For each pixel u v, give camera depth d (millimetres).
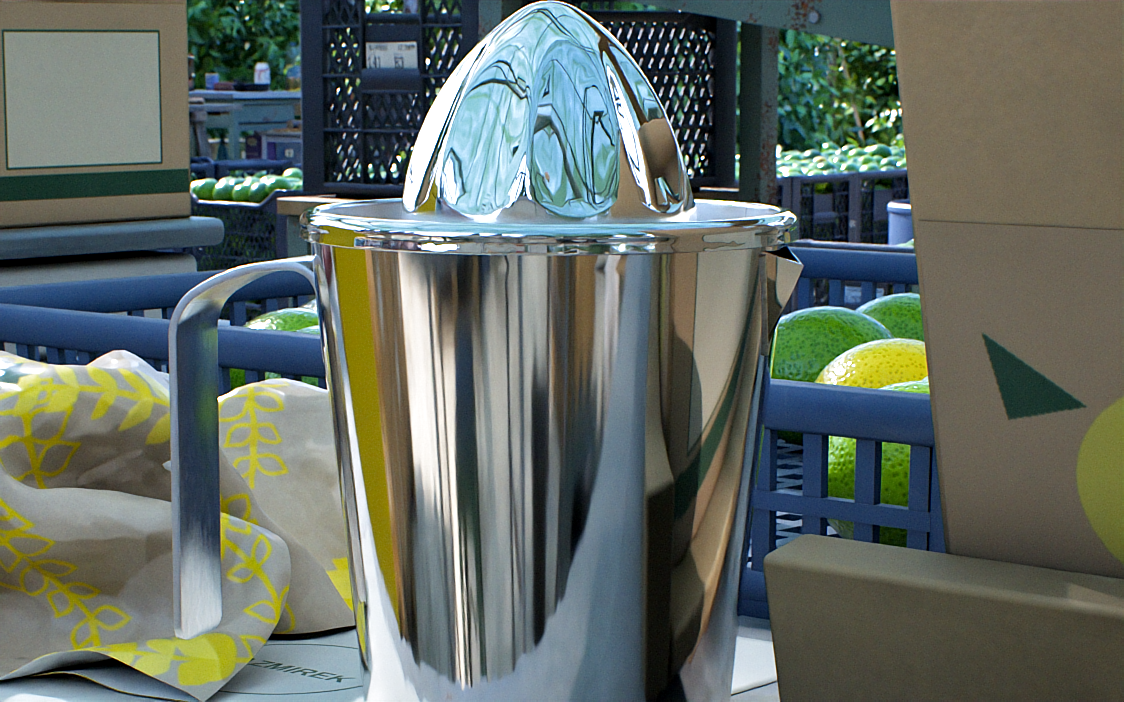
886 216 9152
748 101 3944
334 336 604
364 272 587
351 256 590
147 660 702
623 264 570
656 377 580
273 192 7968
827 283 5777
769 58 3932
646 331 576
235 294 1194
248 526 737
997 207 525
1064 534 539
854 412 766
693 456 590
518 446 580
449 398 581
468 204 594
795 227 605
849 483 834
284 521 820
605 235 566
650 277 573
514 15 609
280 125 15571
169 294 1167
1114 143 503
